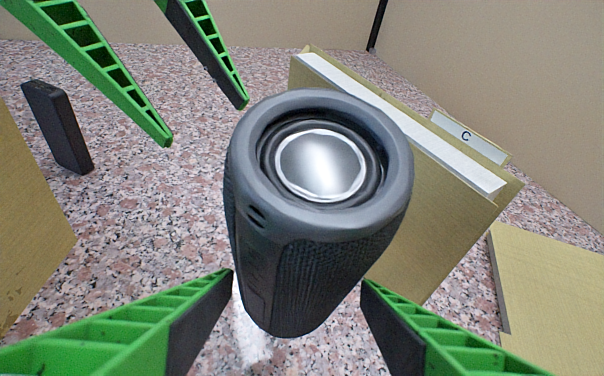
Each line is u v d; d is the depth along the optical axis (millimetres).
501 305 421
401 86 940
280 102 118
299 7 955
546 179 648
